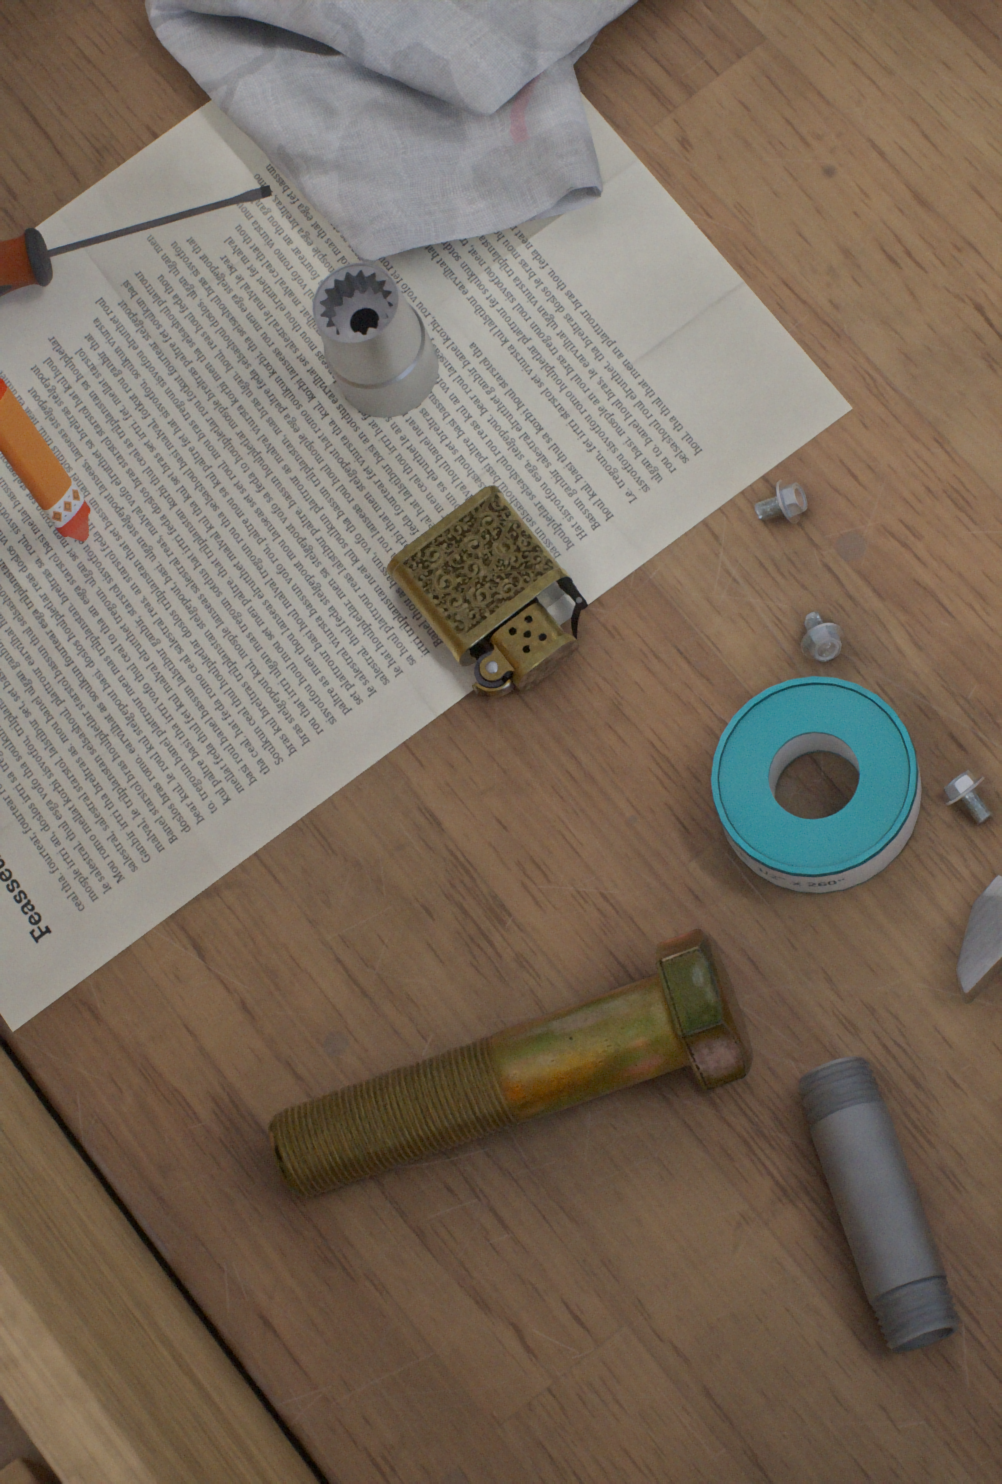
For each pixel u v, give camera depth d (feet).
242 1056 3.147
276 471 3.336
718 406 3.276
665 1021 2.981
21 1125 2.924
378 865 3.185
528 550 3.216
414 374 3.280
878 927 3.080
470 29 3.363
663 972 2.973
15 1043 3.191
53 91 3.530
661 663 3.201
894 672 3.157
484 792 3.190
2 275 3.396
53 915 3.225
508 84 3.354
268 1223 3.090
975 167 3.312
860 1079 2.983
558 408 3.305
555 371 3.318
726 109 3.382
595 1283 3.019
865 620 3.179
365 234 3.340
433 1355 3.023
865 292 3.289
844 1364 2.956
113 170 3.485
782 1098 3.044
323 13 3.366
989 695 3.133
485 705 3.218
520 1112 3.011
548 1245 3.038
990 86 3.339
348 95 3.406
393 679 3.242
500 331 3.343
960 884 3.079
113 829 3.243
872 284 3.290
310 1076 3.129
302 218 3.425
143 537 3.339
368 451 3.326
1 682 3.315
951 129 3.331
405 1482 2.989
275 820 3.217
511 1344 3.014
